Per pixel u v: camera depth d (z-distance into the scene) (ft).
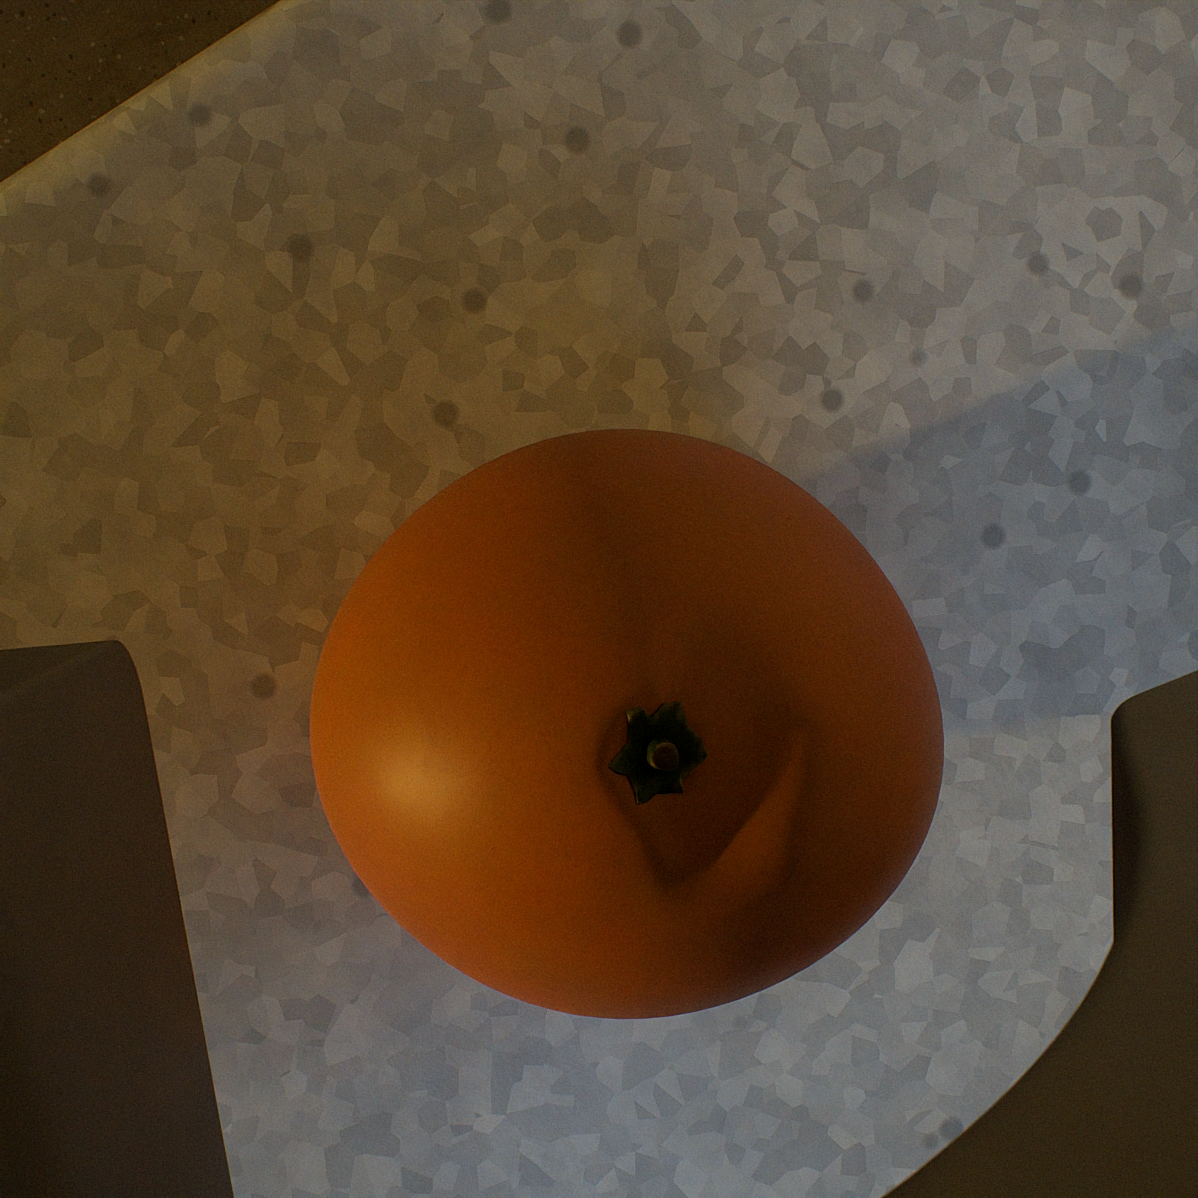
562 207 0.628
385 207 0.622
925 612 0.657
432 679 0.498
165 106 0.612
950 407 0.649
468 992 0.655
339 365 0.626
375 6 0.614
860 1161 0.677
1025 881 0.672
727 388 0.641
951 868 0.668
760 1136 0.672
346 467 0.630
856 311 0.642
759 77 0.630
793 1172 0.675
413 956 0.651
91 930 0.318
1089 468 0.657
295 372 0.625
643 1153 0.668
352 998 0.651
